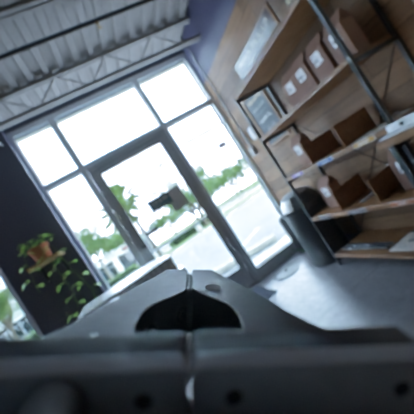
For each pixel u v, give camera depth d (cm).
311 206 277.7
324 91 202.8
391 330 5.8
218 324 9.5
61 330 7.5
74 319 297.4
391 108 189.4
